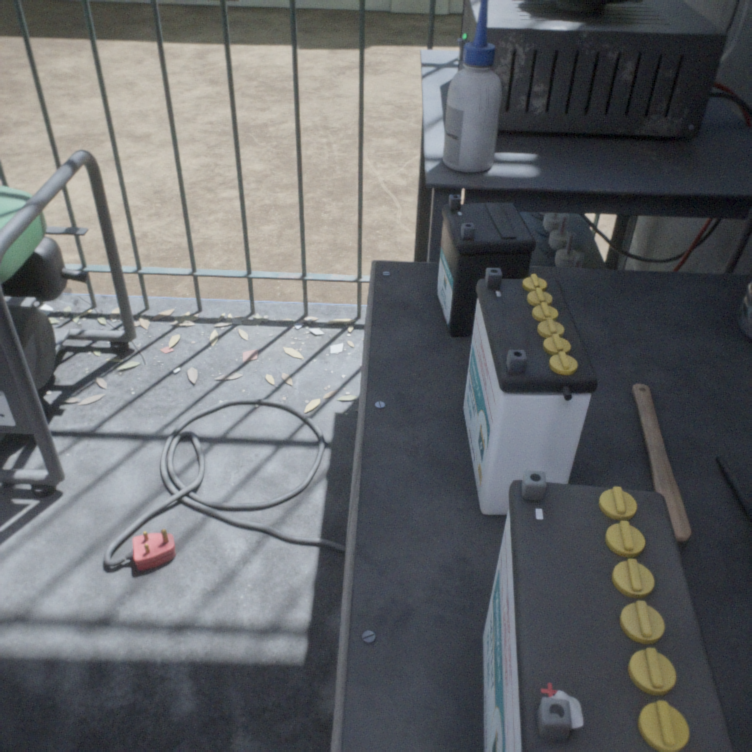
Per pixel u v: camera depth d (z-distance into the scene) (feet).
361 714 1.318
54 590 3.644
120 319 5.522
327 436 4.569
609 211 2.767
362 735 1.288
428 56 4.010
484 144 2.690
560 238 3.871
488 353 1.603
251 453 4.436
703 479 1.800
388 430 1.913
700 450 1.881
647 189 2.680
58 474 4.045
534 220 4.207
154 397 4.826
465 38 3.303
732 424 1.964
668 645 0.948
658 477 1.709
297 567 3.786
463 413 1.973
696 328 2.323
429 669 1.389
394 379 2.082
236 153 4.847
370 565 1.574
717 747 0.847
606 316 2.366
